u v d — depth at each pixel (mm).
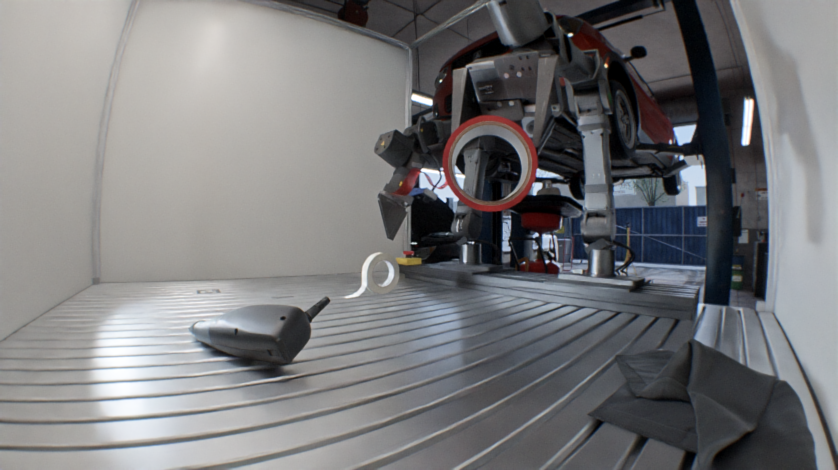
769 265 407
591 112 592
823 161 160
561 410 234
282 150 1030
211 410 221
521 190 290
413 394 278
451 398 278
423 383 308
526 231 5123
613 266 623
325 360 353
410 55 1325
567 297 637
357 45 1183
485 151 963
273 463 167
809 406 131
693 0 2117
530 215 2679
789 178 300
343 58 1150
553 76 312
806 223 227
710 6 2903
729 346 300
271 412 229
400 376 318
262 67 966
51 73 313
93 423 158
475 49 2428
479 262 941
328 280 991
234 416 214
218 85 882
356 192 1205
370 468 181
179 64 795
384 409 250
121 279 724
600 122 584
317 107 1098
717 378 203
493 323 519
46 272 372
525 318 548
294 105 1046
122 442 147
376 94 1245
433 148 12895
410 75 1325
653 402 217
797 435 99
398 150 729
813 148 183
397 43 1276
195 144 854
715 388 195
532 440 198
